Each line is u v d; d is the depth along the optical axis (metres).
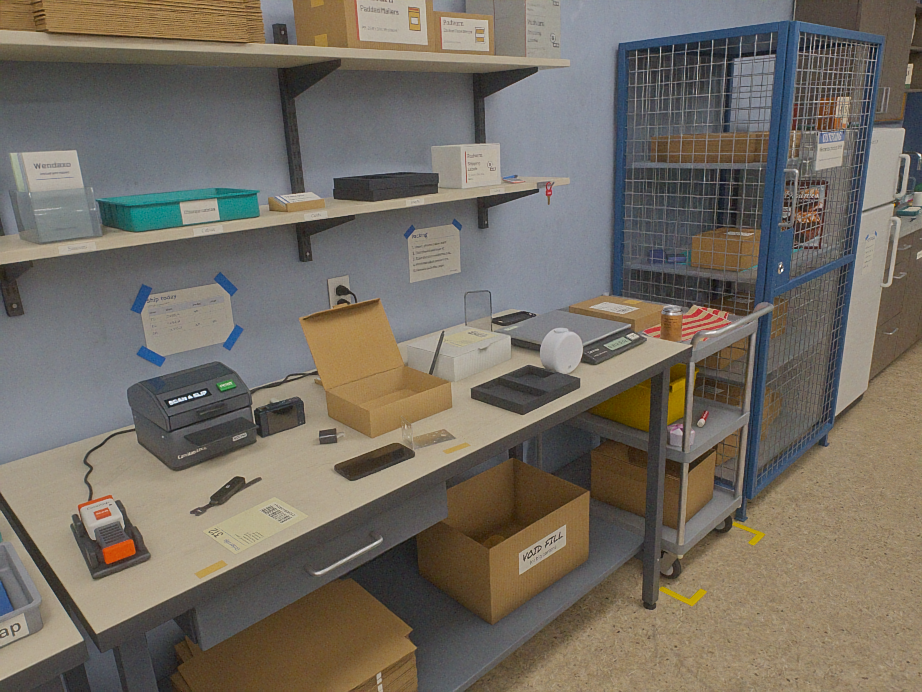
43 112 1.371
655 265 2.763
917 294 4.148
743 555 2.492
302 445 1.446
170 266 1.604
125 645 1.002
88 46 1.164
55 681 0.941
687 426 2.145
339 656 1.557
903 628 2.109
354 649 1.576
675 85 2.887
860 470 3.041
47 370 1.465
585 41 2.485
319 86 1.782
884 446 3.247
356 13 1.524
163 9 1.226
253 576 1.074
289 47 1.413
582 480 2.759
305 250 1.819
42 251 1.174
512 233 2.408
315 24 1.584
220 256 1.684
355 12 1.522
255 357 1.802
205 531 1.145
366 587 2.045
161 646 1.772
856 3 3.375
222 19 1.301
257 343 1.799
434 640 1.822
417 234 2.106
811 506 2.781
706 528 2.380
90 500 1.251
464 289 2.295
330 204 1.653
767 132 2.566
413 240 2.099
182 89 1.547
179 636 1.803
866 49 3.515
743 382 2.594
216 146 1.625
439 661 1.749
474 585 1.883
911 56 4.399
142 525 1.172
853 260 2.973
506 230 2.383
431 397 1.555
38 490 1.307
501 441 1.441
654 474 2.089
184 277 1.632
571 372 1.798
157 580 1.024
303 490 1.263
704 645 2.076
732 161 2.400
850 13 3.403
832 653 2.024
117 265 1.522
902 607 2.197
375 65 1.719
